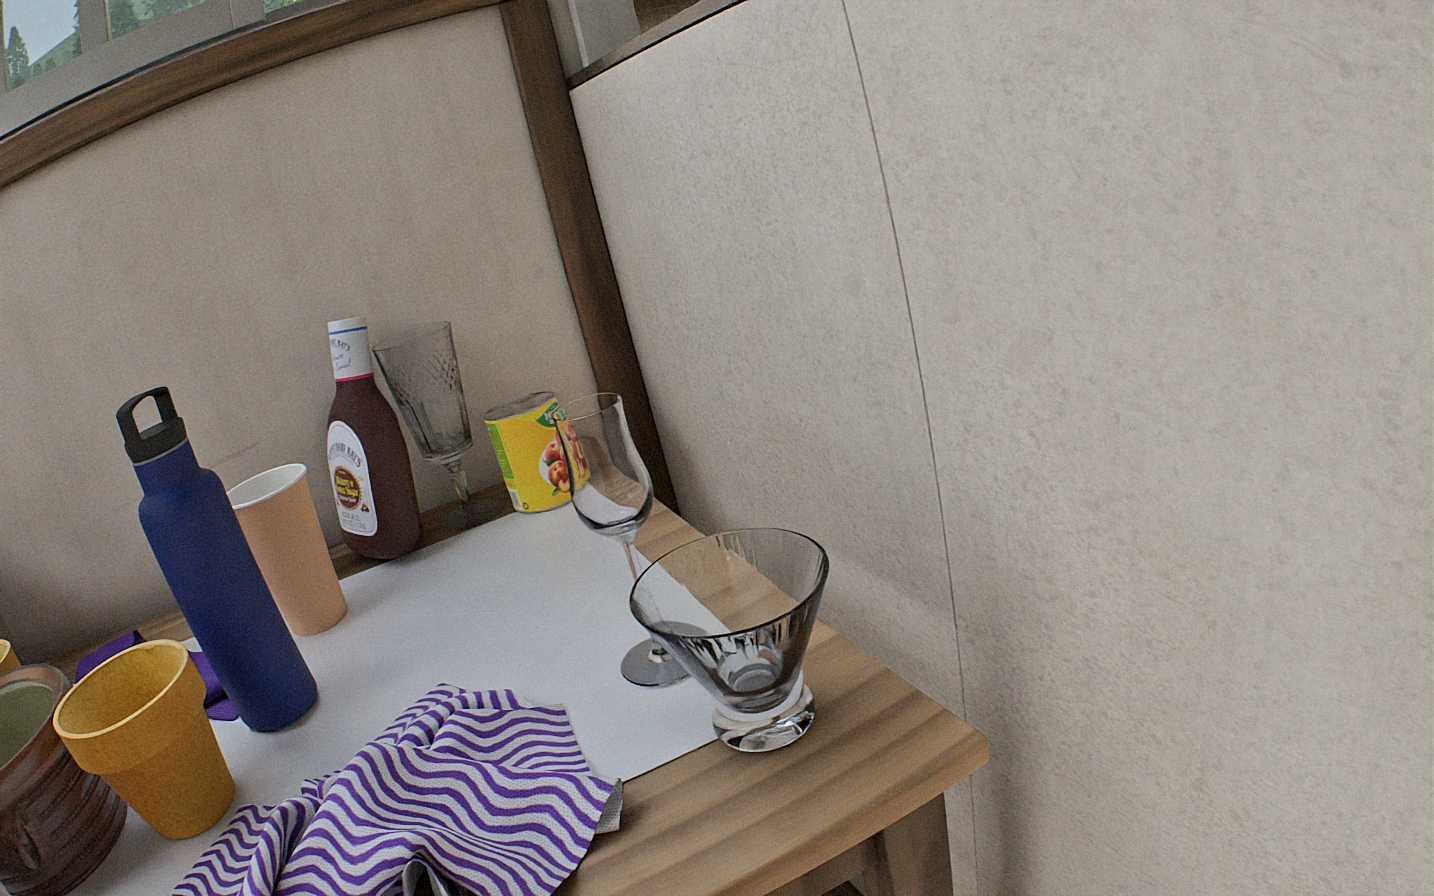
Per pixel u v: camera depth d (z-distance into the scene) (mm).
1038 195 375
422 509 934
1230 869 375
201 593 499
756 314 687
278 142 774
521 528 814
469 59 848
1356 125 215
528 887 357
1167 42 274
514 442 817
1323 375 266
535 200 919
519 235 920
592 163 909
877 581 662
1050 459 435
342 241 832
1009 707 547
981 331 451
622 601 641
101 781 433
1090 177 342
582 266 948
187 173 734
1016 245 402
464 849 363
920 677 651
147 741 390
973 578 539
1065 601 460
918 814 430
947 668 608
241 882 381
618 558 710
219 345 791
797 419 689
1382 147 209
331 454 799
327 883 352
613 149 838
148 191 716
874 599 678
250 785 482
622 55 735
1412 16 175
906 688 473
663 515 775
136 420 759
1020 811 575
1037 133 359
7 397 673
